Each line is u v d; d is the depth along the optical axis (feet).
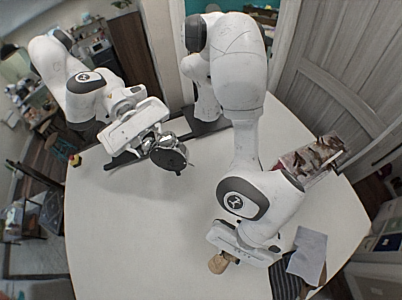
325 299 2.106
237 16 0.547
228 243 1.061
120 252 1.580
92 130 6.504
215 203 1.990
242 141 1.092
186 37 0.824
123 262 1.501
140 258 1.556
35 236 2.800
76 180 2.222
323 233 1.566
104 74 1.007
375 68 1.080
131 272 1.430
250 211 0.769
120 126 1.046
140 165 2.378
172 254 1.607
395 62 0.716
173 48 2.107
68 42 0.954
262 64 0.619
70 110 0.849
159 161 1.188
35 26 3.318
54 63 0.734
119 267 1.452
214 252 1.615
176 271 1.478
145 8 1.348
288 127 2.750
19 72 4.227
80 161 2.423
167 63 2.308
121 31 2.591
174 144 1.009
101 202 1.998
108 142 0.983
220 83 0.693
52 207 2.714
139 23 2.629
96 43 6.636
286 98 3.618
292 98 3.403
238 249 1.027
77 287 1.125
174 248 1.653
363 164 1.885
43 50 0.584
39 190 4.473
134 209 1.953
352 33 1.133
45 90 6.314
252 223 0.862
